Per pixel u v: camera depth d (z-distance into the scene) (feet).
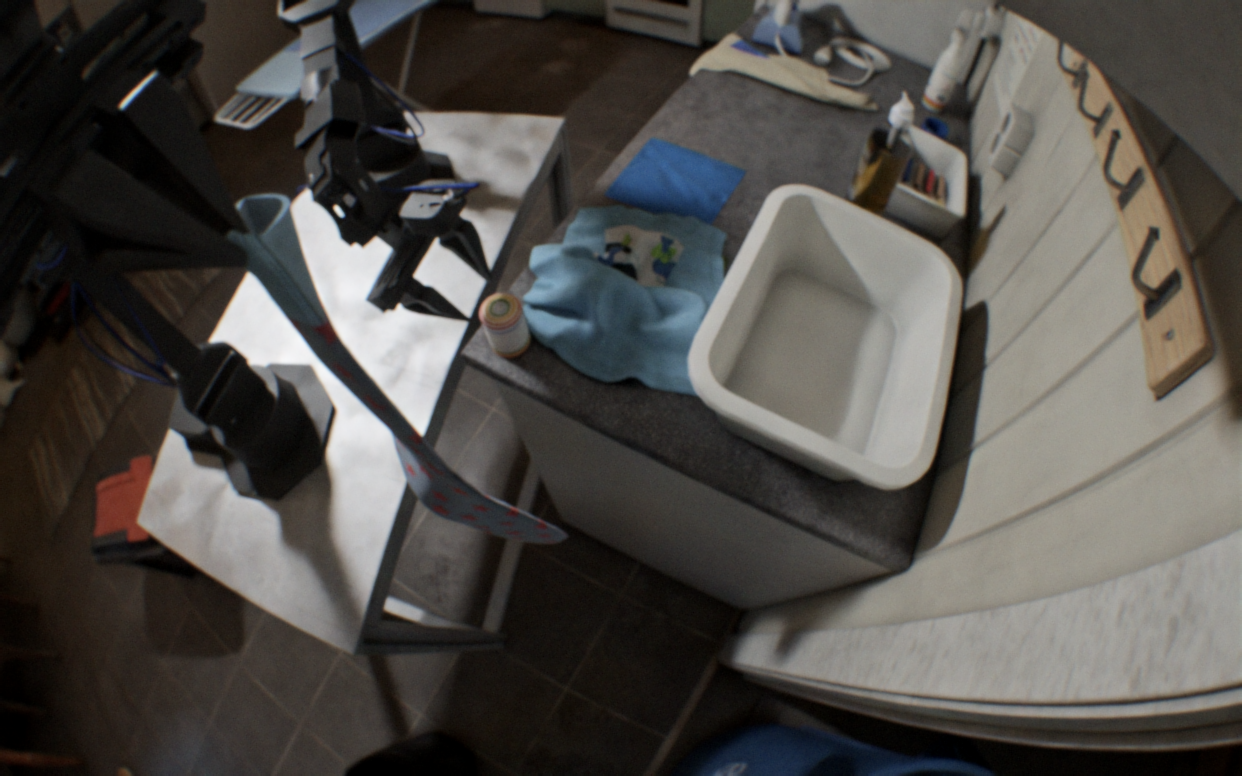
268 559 1.833
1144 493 0.621
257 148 7.769
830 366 2.056
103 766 2.763
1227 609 0.266
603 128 7.289
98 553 2.942
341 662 4.026
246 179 7.329
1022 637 0.794
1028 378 1.345
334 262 2.563
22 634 3.329
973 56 3.053
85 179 0.288
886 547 1.718
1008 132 1.803
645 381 2.022
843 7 3.397
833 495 1.823
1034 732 0.779
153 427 5.138
